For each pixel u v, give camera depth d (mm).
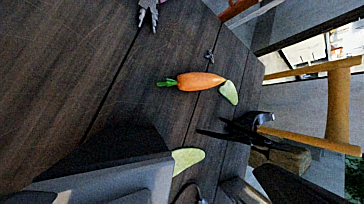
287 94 1178
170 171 55
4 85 76
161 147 71
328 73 607
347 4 1029
